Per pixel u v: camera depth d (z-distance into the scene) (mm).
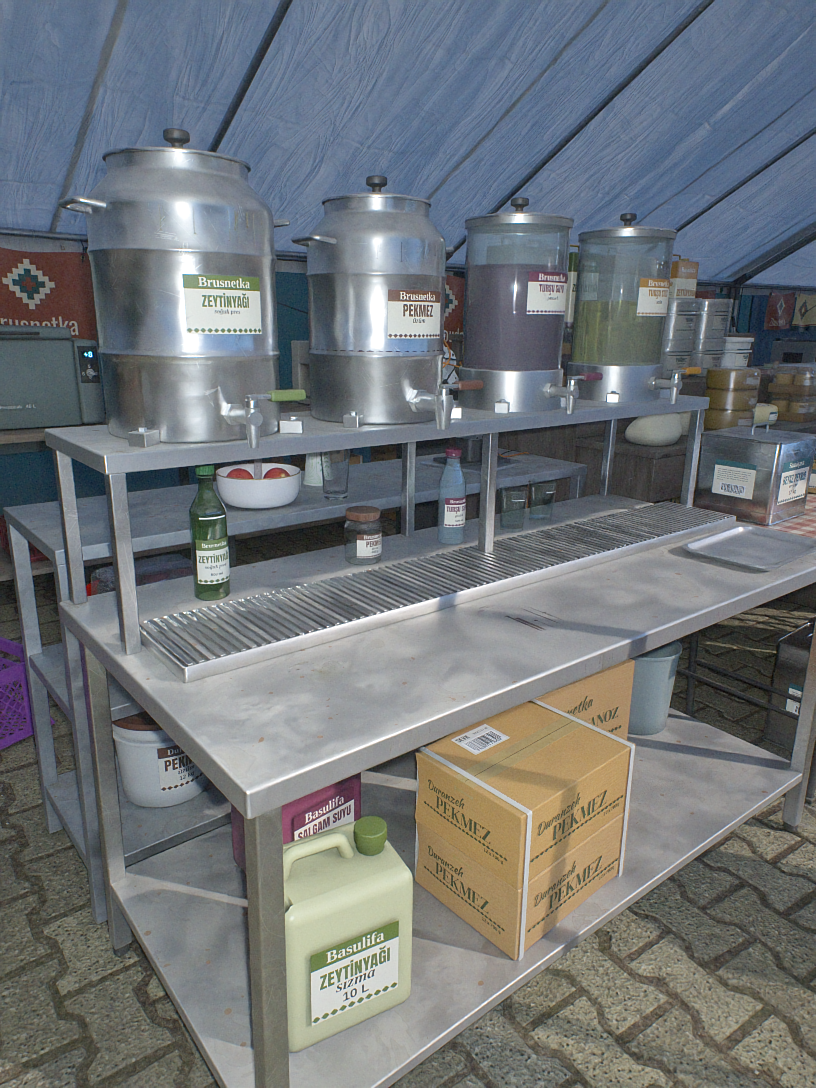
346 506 1857
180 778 1860
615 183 5002
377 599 1375
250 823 923
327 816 1532
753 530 1933
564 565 1605
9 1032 1456
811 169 5788
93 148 3461
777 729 2440
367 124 3771
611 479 2341
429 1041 1239
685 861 1673
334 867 1232
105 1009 1501
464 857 1440
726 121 4719
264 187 4063
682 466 2407
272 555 4307
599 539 1783
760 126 4984
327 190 4198
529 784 1394
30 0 2681
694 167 5178
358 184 4239
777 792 1909
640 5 3631
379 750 979
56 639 3163
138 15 2871
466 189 4675
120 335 1177
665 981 1580
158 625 1248
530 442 2709
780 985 1578
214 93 3360
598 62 3926
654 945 1666
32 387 3323
